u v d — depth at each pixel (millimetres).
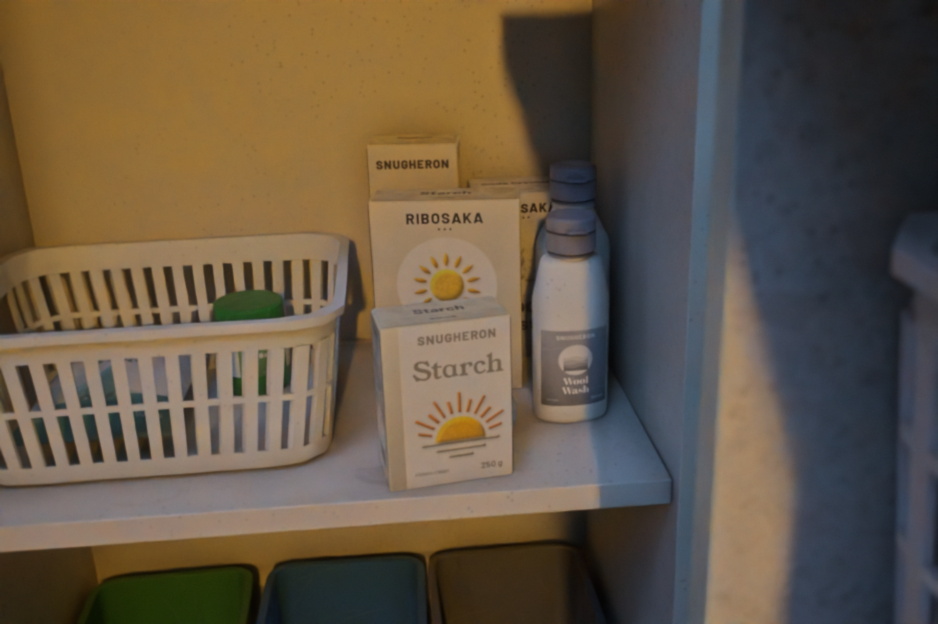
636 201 680
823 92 251
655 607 691
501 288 731
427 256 724
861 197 262
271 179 814
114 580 894
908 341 238
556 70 807
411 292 734
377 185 771
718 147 267
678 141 571
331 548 937
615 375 781
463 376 602
